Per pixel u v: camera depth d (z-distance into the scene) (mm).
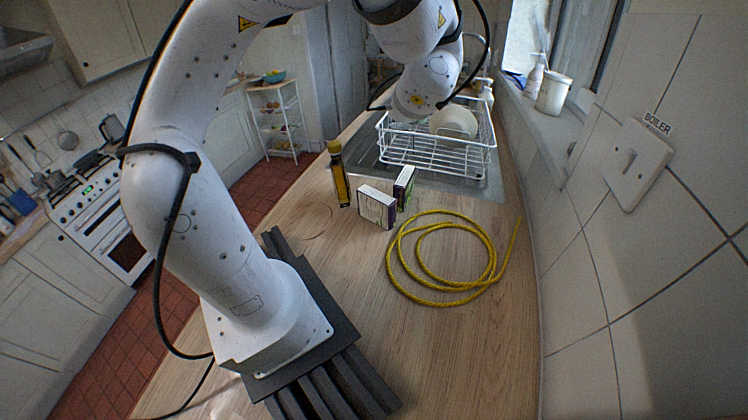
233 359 202
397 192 489
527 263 412
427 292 385
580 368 190
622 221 189
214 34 157
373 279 408
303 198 570
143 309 1163
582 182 288
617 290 175
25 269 494
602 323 183
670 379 81
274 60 1867
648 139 146
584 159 287
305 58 1791
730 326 53
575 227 292
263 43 1758
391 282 402
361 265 429
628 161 173
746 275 50
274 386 239
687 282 93
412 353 313
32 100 568
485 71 868
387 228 483
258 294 200
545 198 421
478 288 384
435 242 462
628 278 163
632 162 171
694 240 94
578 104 541
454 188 578
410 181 505
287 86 2042
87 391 669
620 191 189
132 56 987
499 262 419
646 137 149
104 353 872
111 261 1015
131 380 807
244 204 1940
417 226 494
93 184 857
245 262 178
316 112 2156
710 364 57
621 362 136
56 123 753
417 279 399
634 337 132
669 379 82
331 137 2515
